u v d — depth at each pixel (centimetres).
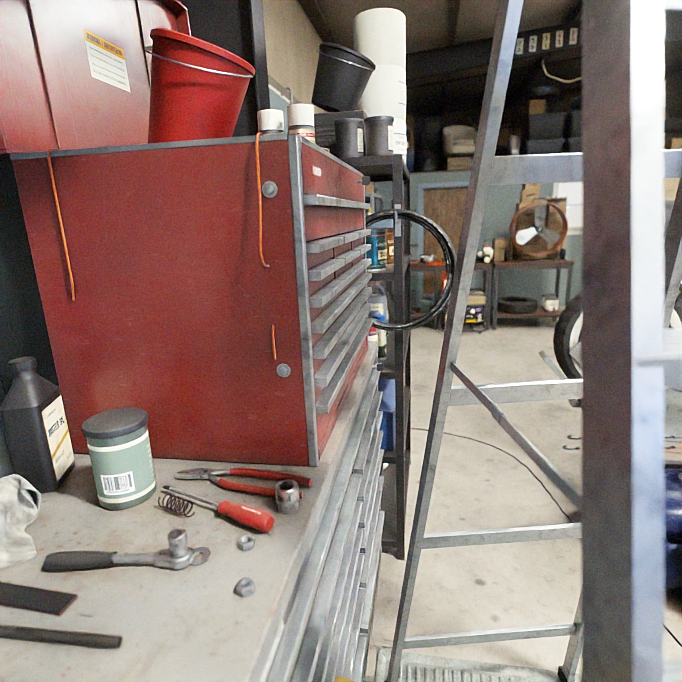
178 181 78.1
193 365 86.8
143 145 77.4
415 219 173.7
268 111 113.4
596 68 42.0
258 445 88.9
